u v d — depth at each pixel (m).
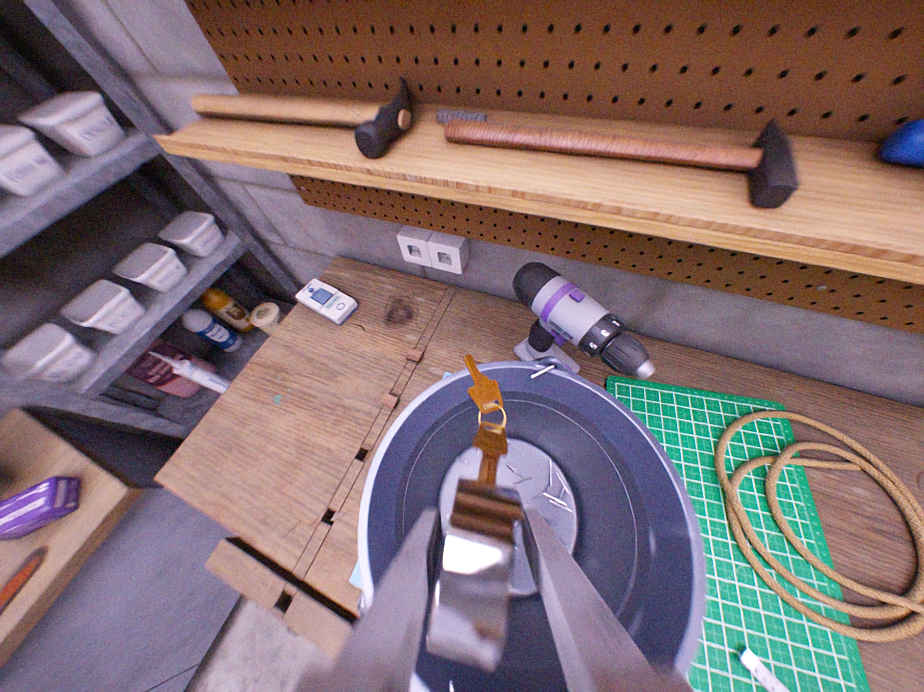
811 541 0.407
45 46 0.593
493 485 0.154
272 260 0.964
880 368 0.466
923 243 0.188
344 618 0.422
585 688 0.062
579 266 0.535
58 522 0.598
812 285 0.363
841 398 0.502
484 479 0.174
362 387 0.601
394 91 0.367
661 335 0.598
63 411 0.851
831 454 0.461
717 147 0.233
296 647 1.066
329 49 0.355
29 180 0.523
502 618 0.110
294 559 0.460
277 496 0.510
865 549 0.400
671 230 0.223
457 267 0.604
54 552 0.570
